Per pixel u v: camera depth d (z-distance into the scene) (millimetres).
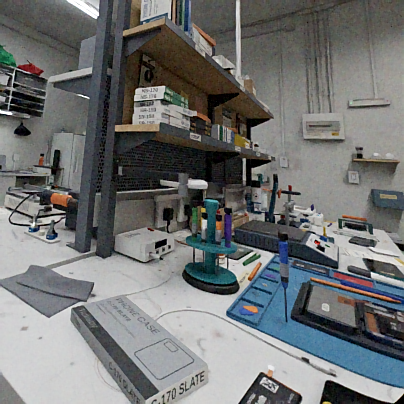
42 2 3394
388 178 2439
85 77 830
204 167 1325
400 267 785
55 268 576
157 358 314
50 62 4341
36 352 332
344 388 304
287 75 3128
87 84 817
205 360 341
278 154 3030
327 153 2750
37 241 743
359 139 2614
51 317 403
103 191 697
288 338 397
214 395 291
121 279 549
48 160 4200
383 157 2387
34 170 3939
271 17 3302
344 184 2620
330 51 2904
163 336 353
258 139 3195
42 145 4132
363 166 2556
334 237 1094
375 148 2530
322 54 2946
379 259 842
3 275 525
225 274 570
